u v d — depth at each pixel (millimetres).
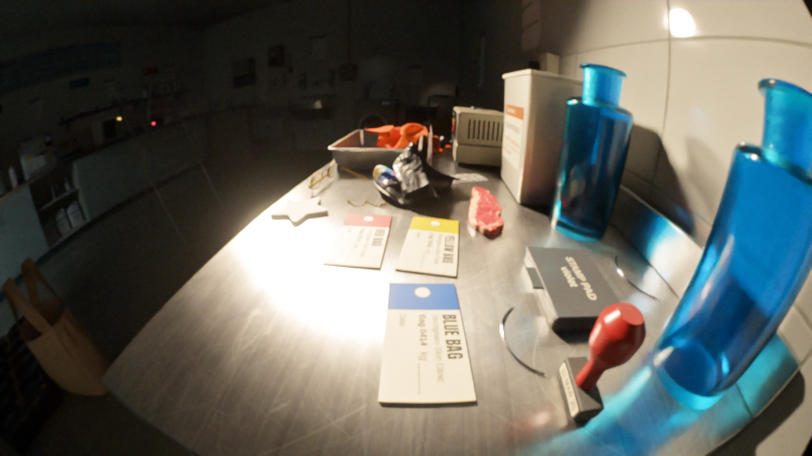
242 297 211
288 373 152
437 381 149
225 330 177
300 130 4521
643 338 90
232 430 110
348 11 3514
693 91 165
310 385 146
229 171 3670
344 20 3592
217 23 3662
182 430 100
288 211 352
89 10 1101
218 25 3687
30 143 959
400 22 3530
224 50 3928
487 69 1483
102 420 510
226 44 3871
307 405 133
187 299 200
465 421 126
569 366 136
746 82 83
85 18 1180
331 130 4462
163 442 569
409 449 113
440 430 122
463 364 160
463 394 140
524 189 381
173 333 164
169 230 2022
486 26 1415
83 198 1835
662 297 194
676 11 145
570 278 210
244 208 2435
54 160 1369
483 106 1674
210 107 4474
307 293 222
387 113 3712
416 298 217
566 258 238
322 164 3761
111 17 1581
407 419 129
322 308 207
